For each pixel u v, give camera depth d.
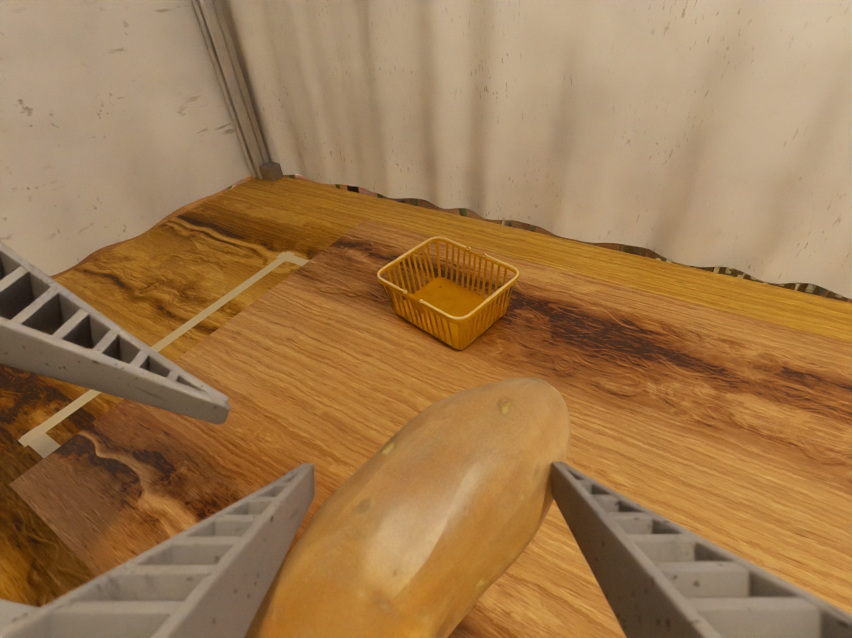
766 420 0.519
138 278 0.853
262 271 0.839
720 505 0.450
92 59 0.845
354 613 0.118
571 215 0.820
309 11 0.873
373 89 0.896
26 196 0.812
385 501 0.132
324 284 0.789
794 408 0.529
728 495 0.457
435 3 0.736
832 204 0.617
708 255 0.737
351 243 0.889
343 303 0.744
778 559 0.410
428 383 0.599
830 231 0.644
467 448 0.143
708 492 0.461
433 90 0.828
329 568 0.124
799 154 0.610
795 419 0.518
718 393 0.553
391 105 0.899
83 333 0.153
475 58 0.766
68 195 0.877
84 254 0.925
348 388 0.603
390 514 0.130
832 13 0.519
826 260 0.670
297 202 1.053
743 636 0.075
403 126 0.922
